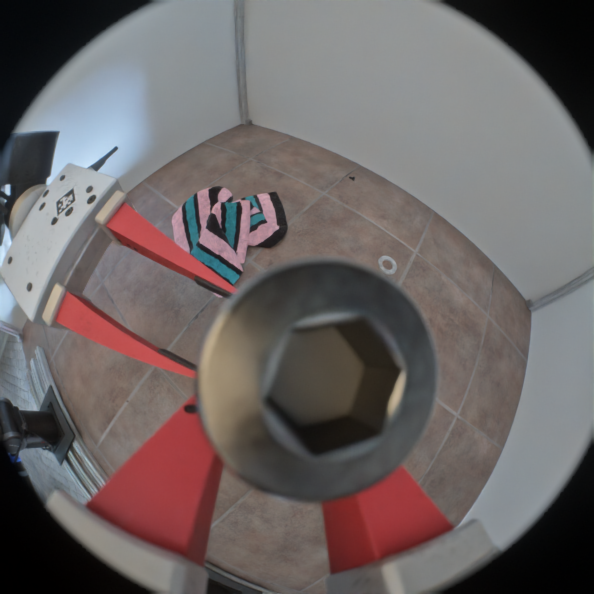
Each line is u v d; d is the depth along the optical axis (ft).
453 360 0.993
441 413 0.873
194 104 1.255
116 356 0.871
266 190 1.378
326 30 0.651
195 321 0.993
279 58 1.022
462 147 0.904
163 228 1.209
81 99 0.424
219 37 0.771
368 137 1.338
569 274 0.695
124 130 0.932
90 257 0.322
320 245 1.216
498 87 0.378
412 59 0.599
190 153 1.584
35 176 0.192
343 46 0.739
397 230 1.322
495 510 0.393
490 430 0.808
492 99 0.478
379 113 1.106
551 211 0.630
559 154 0.335
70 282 0.278
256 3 0.484
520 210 0.858
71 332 0.871
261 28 0.753
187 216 1.149
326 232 1.258
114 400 0.776
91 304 0.306
